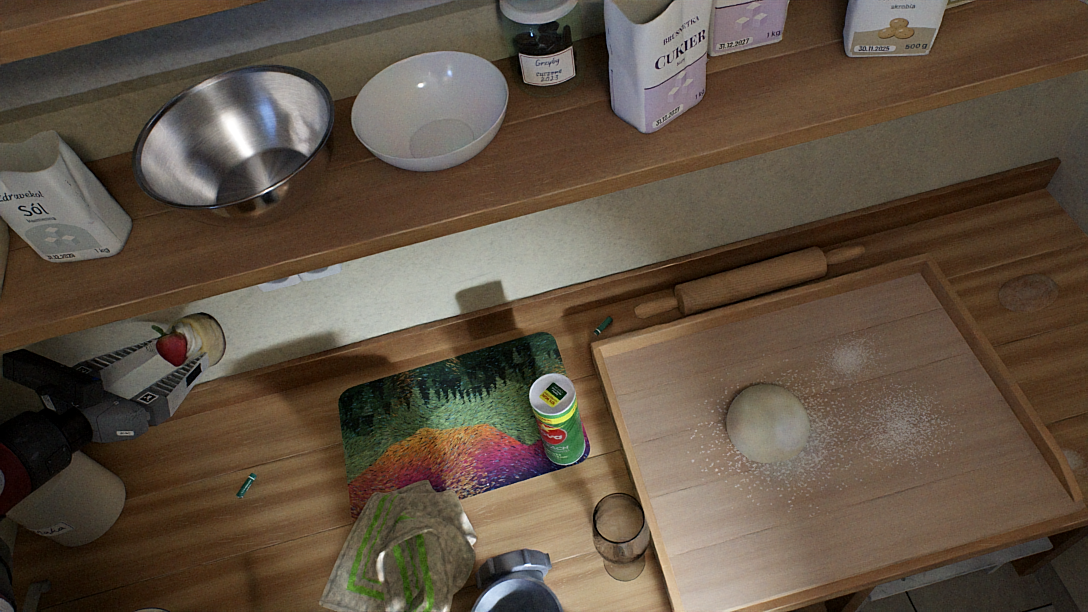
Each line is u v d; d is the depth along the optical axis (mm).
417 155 856
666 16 726
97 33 562
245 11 824
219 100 861
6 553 615
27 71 819
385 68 860
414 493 1217
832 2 933
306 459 1287
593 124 858
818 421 1203
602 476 1211
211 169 866
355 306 1255
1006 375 1178
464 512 1203
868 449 1169
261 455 1301
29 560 1239
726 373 1270
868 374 1240
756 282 1330
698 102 854
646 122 821
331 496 1244
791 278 1337
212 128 868
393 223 807
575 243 1261
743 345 1296
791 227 1362
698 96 844
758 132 822
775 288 1346
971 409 1187
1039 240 1370
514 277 1293
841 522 1112
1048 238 1371
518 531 1176
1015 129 1298
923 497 1119
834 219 1361
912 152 1282
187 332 1055
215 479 1285
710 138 825
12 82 825
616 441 1242
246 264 797
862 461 1159
